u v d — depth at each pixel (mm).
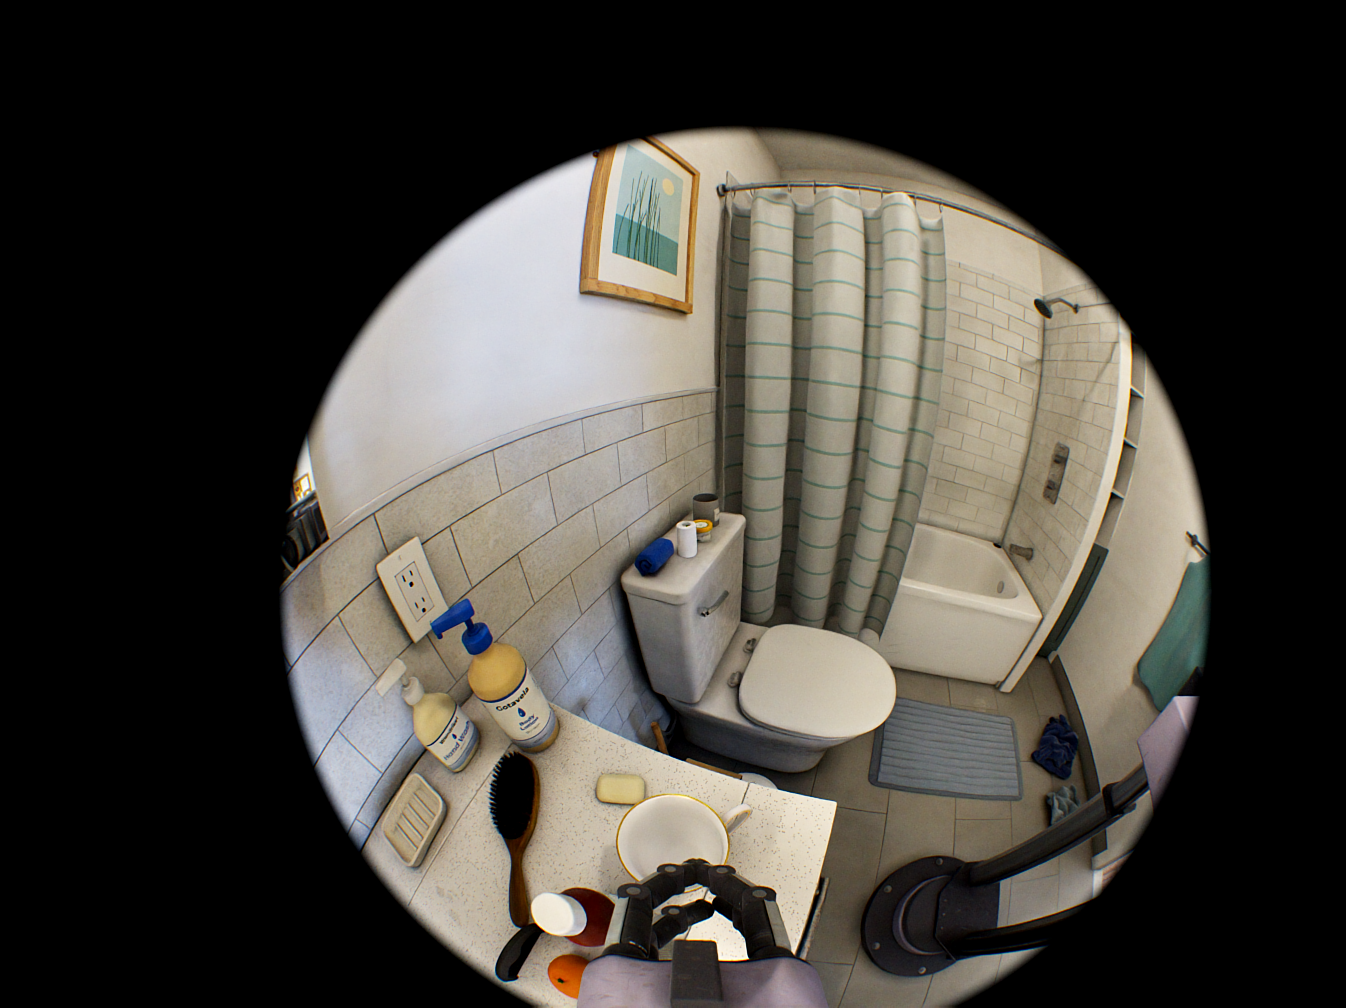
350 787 139
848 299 667
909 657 1503
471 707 367
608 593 731
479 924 133
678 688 892
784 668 997
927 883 659
